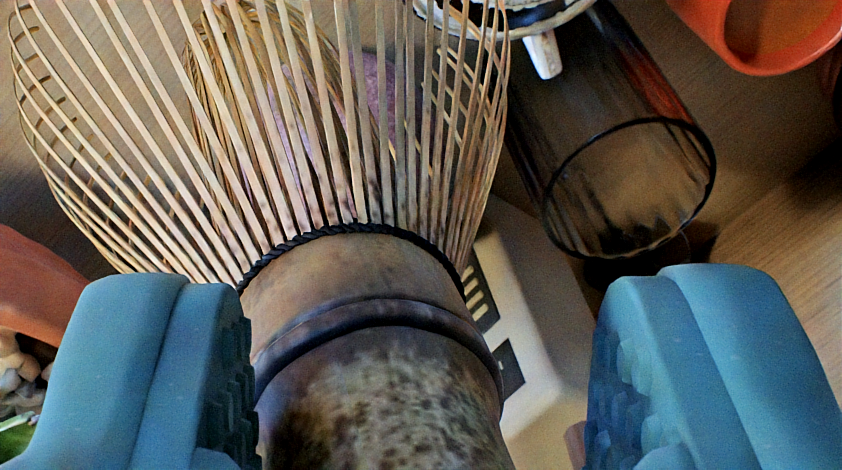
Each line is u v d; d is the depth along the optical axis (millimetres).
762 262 577
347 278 102
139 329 76
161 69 482
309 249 107
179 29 471
